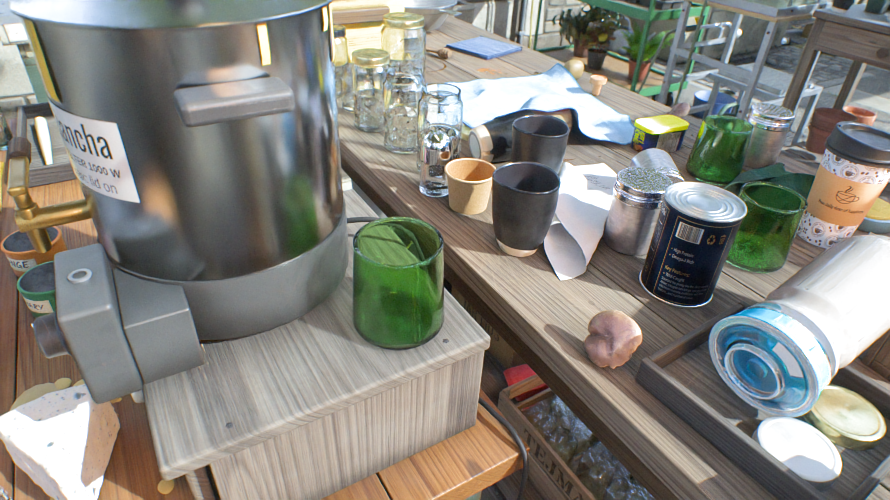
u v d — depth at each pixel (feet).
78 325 1.228
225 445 1.332
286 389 1.474
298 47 1.284
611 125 3.489
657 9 10.434
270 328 1.589
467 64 4.546
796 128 11.493
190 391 1.454
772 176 3.046
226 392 1.456
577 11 15.515
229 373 1.510
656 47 10.848
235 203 1.349
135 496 1.670
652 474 1.858
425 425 1.777
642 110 3.849
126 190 1.296
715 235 1.923
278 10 1.220
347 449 1.629
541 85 4.112
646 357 1.748
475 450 1.859
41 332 1.307
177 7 1.164
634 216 2.276
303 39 1.290
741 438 1.511
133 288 1.420
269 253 1.471
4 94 9.785
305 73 1.331
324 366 1.547
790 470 1.431
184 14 1.138
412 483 1.750
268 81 1.206
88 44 1.108
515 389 3.864
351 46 4.176
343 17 3.967
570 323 2.009
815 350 1.505
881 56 6.934
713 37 15.138
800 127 10.391
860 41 7.179
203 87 1.159
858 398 1.691
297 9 1.244
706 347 1.908
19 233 2.526
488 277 2.211
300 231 1.512
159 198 1.300
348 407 1.534
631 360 1.869
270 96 1.156
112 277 1.450
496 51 4.775
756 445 1.491
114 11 1.129
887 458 1.475
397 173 2.909
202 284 1.440
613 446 2.000
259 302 1.526
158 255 1.396
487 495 3.703
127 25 1.076
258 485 1.505
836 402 1.675
